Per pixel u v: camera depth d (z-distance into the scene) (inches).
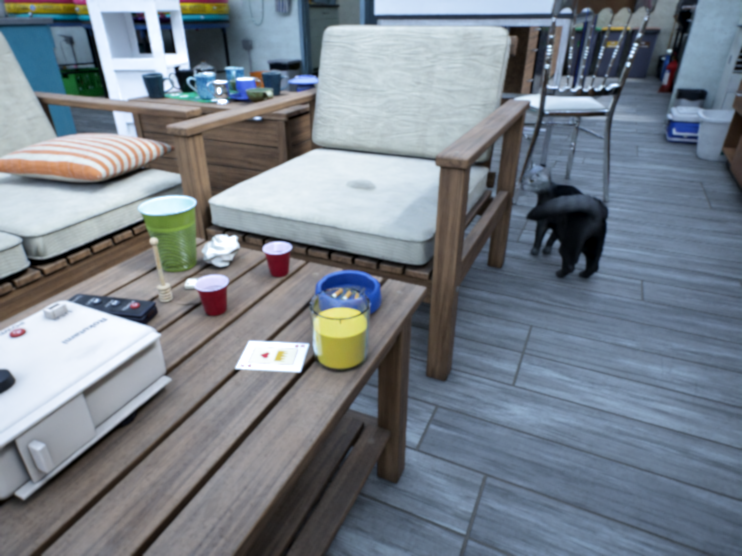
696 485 39.38
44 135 67.34
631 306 62.77
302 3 193.62
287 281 34.64
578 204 62.00
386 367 34.62
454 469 40.73
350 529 36.13
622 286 67.29
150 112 60.82
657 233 82.89
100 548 17.59
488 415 46.09
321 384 25.07
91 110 188.34
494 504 37.88
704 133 119.83
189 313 31.06
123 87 96.65
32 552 17.56
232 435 22.12
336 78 67.73
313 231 49.01
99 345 22.30
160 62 93.76
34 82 110.93
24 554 17.45
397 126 65.06
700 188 103.06
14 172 55.20
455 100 61.74
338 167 61.94
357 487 32.72
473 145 42.74
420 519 36.88
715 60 145.95
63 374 20.55
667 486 39.28
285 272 35.14
